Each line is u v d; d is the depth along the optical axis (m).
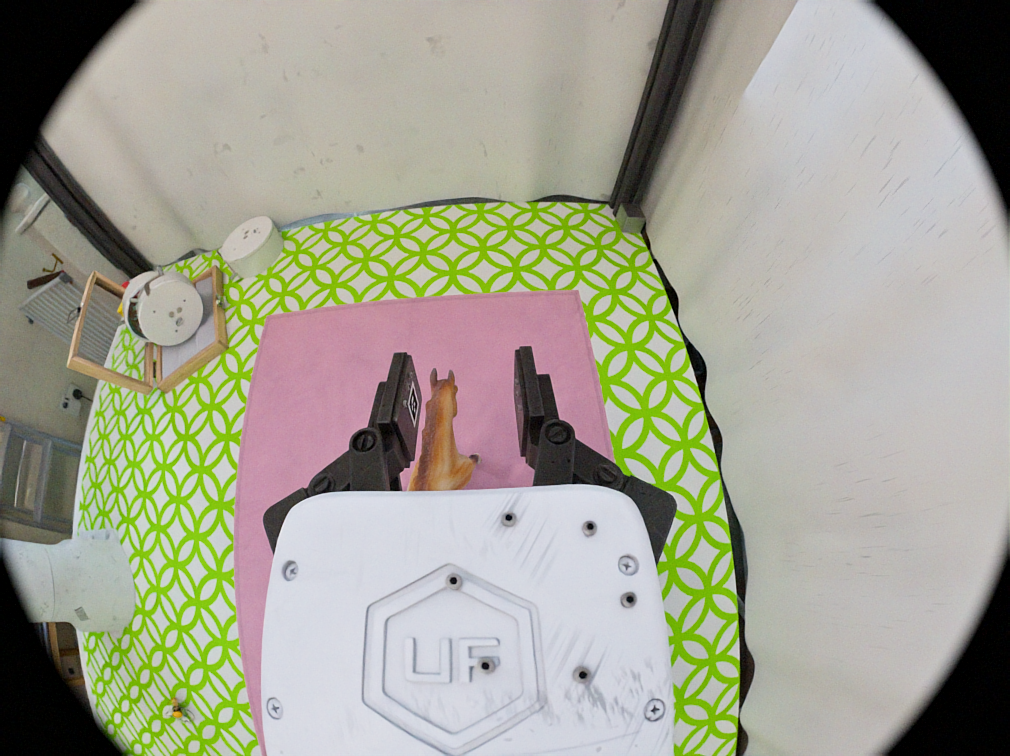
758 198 0.261
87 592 0.170
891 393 0.145
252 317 0.432
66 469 0.684
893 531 0.135
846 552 0.178
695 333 0.417
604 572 0.066
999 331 0.054
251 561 0.299
